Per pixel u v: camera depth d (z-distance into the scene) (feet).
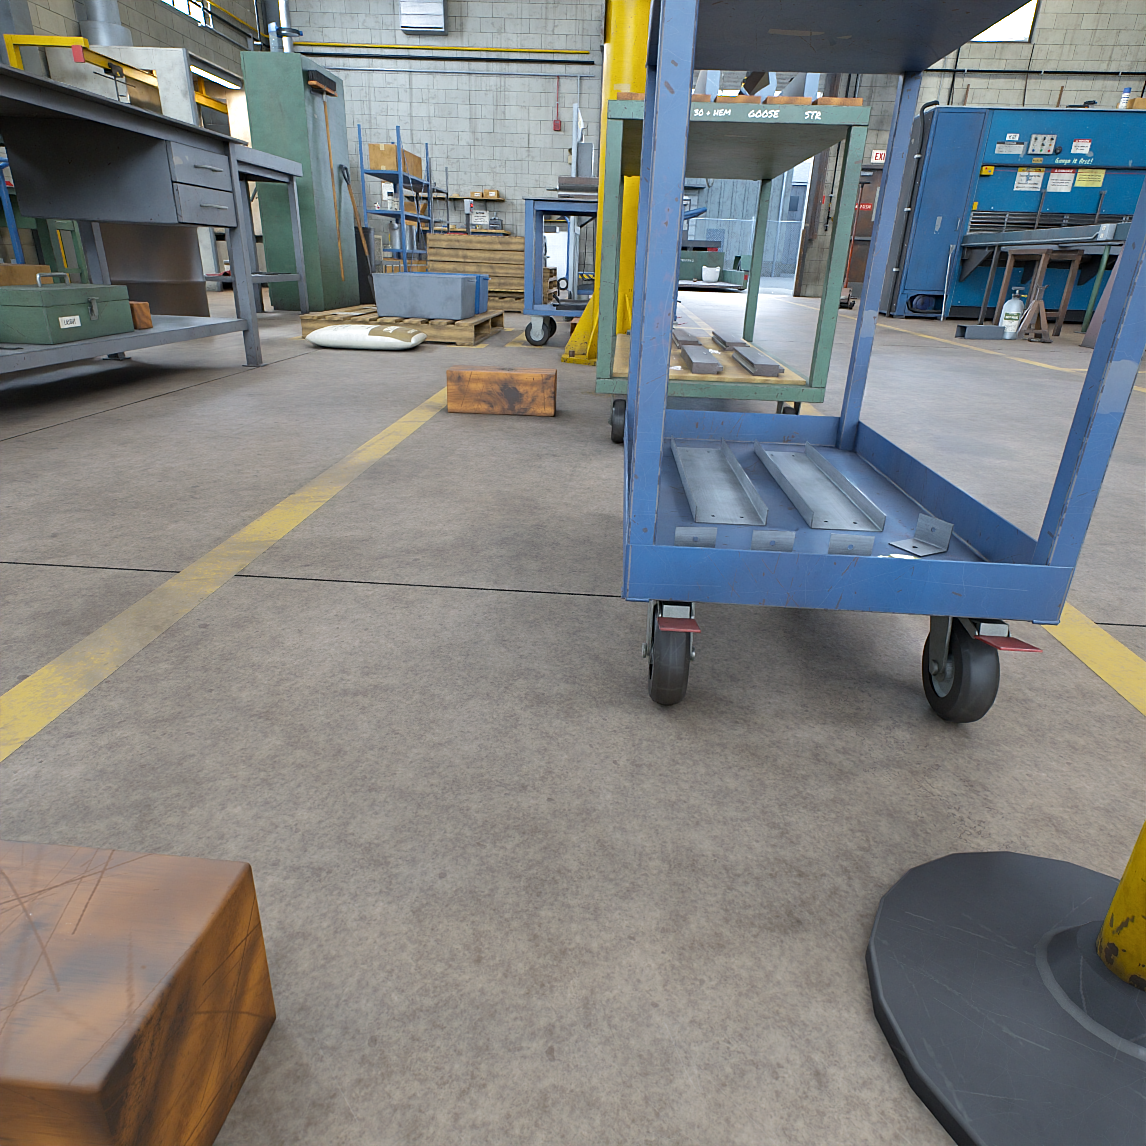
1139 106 25.007
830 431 4.967
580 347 13.067
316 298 20.715
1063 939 1.746
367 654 3.255
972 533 3.236
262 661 3.170
